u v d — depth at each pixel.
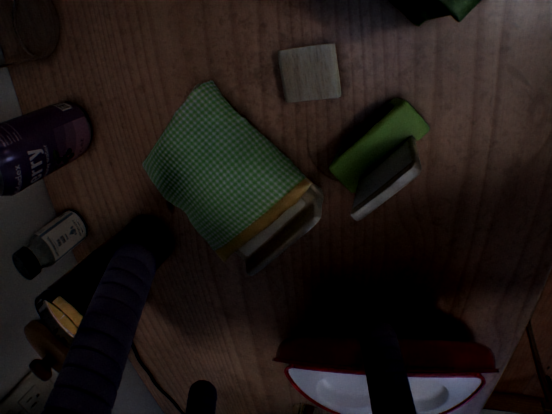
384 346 0.125
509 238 0.233
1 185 0.226
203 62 0.249
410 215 0.256
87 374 0.070
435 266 0.269
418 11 0.175
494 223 0.233
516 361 1.370
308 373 0.355
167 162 0.265
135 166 0.323
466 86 0.195
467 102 0.200
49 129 0.262
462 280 0.266
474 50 0.182
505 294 0.257
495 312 0.269
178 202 0.285
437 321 0.296
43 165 0.261
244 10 0.219
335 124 0.241
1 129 0.225
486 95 0.193
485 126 0.203
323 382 0.381
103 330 0.081
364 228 0.275
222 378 0.472
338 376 0.370
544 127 0.186
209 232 0.282
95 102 0.301
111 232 0.387
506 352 0.287
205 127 0.249
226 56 0.241
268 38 0.225
